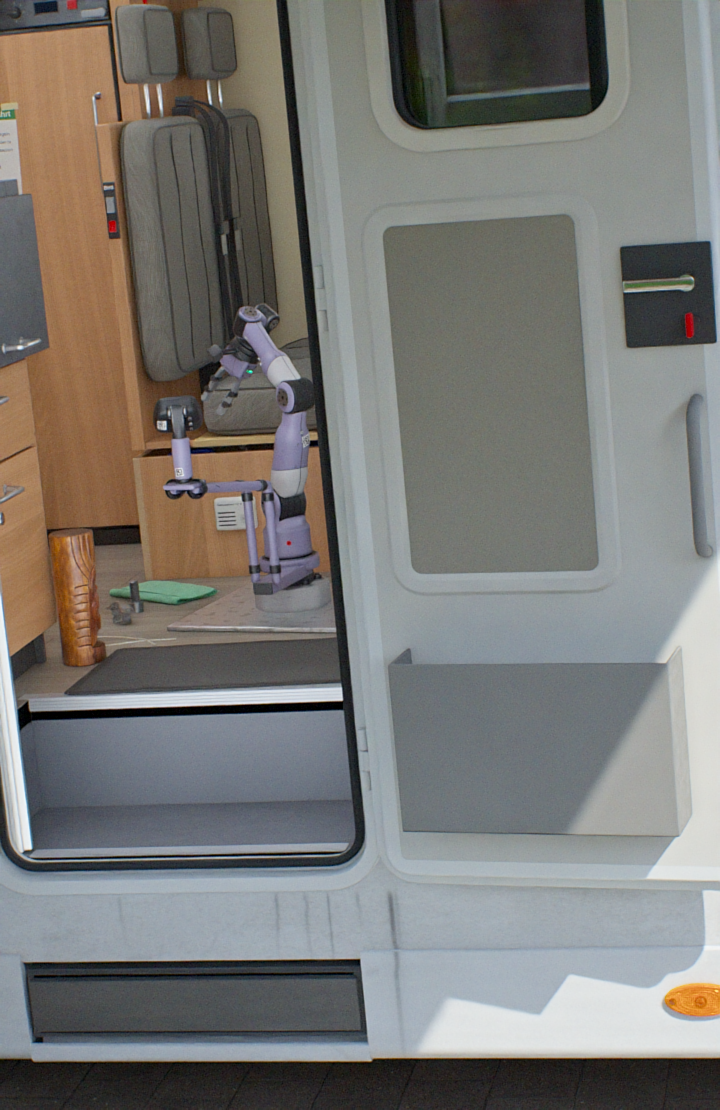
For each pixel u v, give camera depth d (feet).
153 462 16.466
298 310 19.390
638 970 12.075
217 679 13.562
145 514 16.557
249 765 13.399
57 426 17.934
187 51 17.944
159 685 13.544
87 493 17.996
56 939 12.738
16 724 12.732
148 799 13.568
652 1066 14.468
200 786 13.486
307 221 11.732
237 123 18.314
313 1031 12.564
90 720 13.540
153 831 13.062
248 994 12.539
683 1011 12.042
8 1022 12.871
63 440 17.947
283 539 15.057
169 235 16.327
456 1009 12.322
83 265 17.630
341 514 11.910
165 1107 14.528
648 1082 14.253
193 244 16.870
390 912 12.314
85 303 17.688
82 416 17.876
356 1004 12.426
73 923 12.698
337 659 13.766
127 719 13.492
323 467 11.938
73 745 13.593
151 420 16.652
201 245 17.144
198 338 16.896
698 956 11.994
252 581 14.704
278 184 19.208
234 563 16.499
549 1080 14.407
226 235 17.861
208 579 16.493
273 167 19.187
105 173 16.109
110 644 14.748
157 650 14.433
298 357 17.841
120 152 16.177
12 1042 12.891
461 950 12.257
